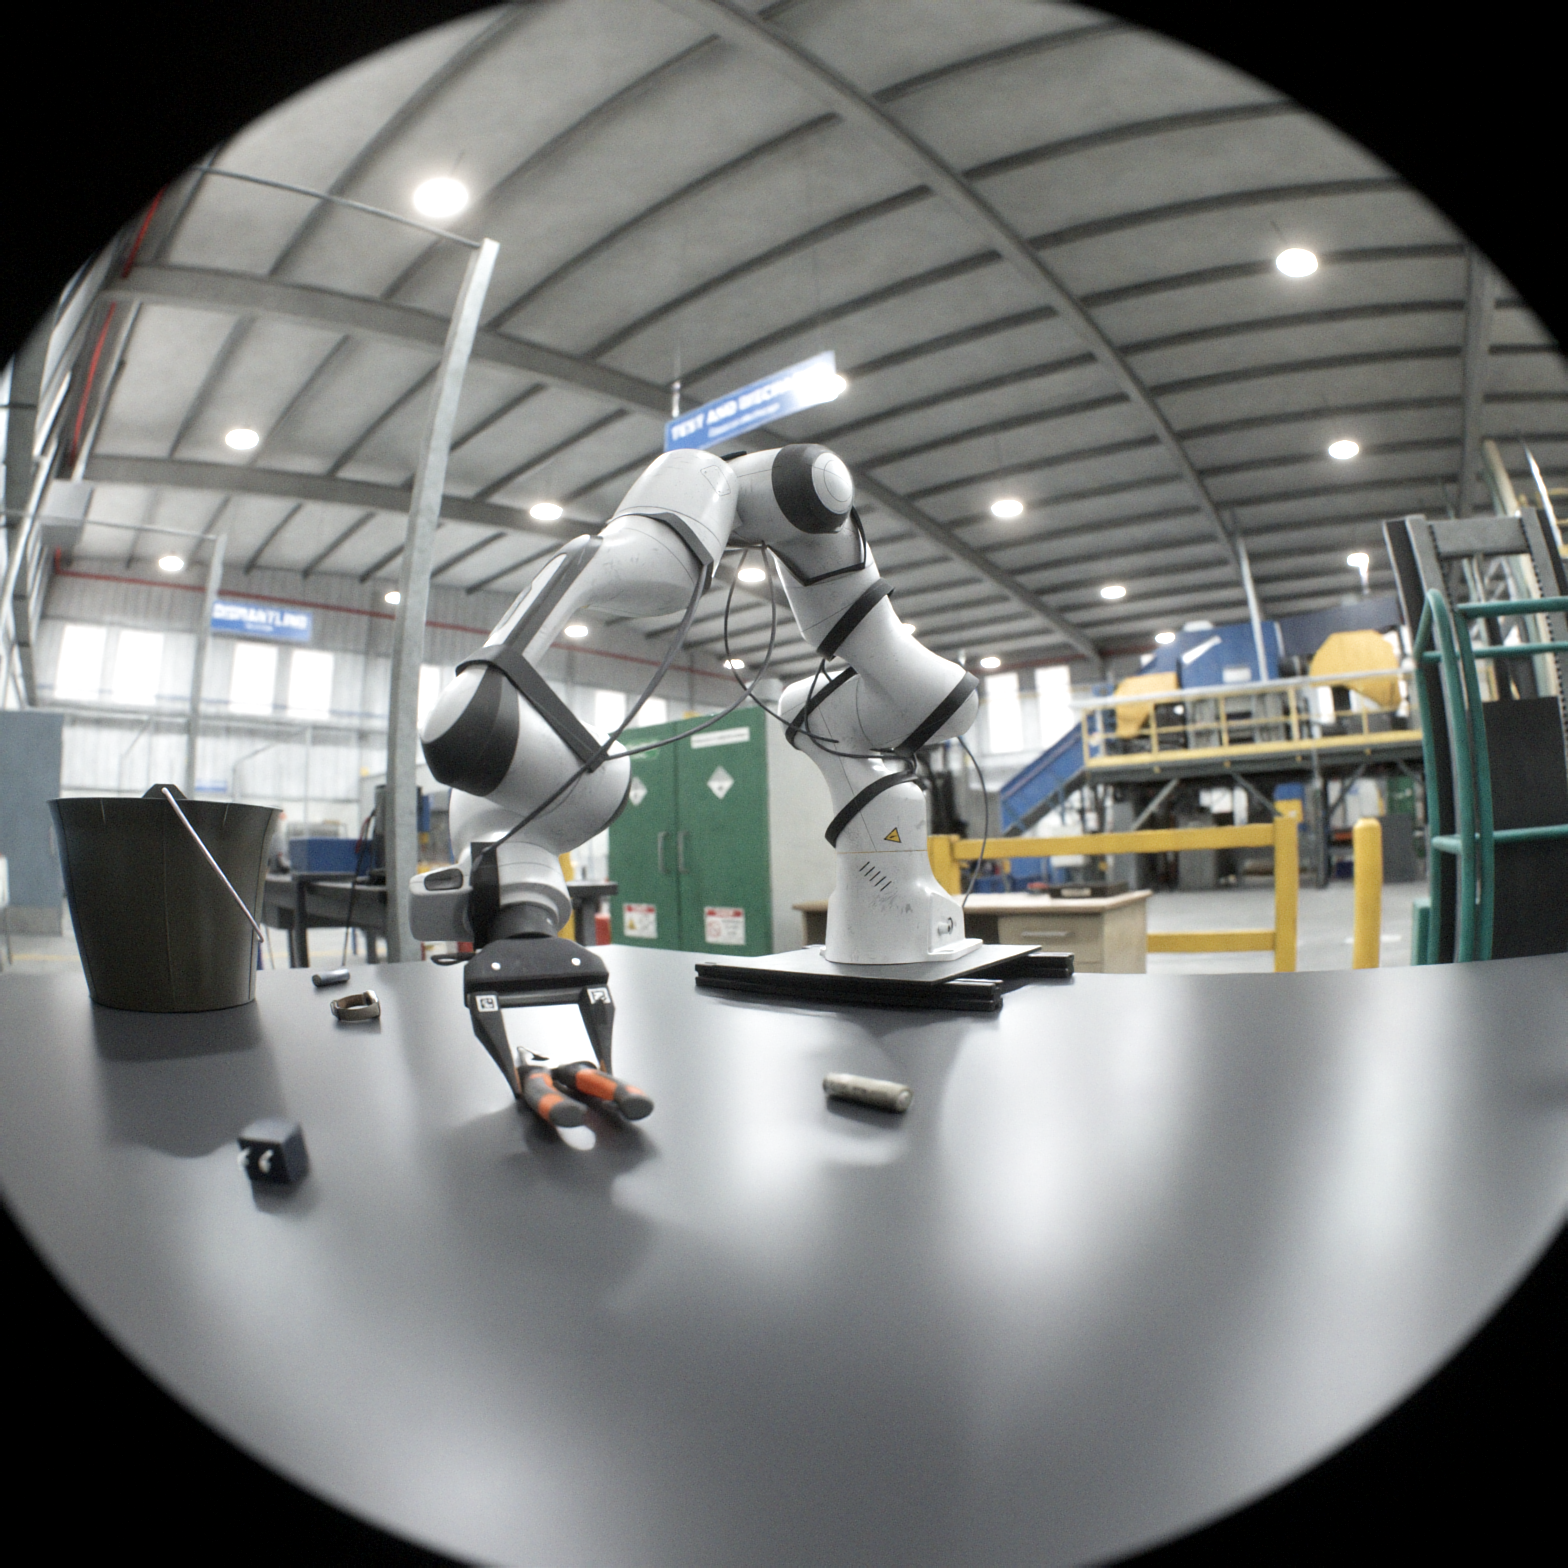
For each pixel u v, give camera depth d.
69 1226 0.185
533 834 0.647
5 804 5.463
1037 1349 0.197
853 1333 0.221
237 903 0.693
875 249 7.544
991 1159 0.386
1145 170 5.486
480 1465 0.130
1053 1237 0.283
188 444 9.088
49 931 5.765
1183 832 3.371
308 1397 0.141
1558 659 1.374
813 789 4.102
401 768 1.792
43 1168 0.225
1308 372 9.385
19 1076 0.335
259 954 4.162
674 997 0.940
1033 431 12.757
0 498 3.831
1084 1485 0.120
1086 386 11.028
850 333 9.587
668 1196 0.351
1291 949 2.992
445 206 4.796
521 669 0.592
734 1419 0.169
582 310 8.398
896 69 4.341
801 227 7.062
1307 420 10.489
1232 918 8.016
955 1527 0.111
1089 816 12.931
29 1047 0.404
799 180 6.168
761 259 7.579
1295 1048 0.506
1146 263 7.363
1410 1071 0.390
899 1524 0.115
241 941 0.731
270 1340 0.167
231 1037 0.583
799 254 7.622
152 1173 0.271
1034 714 25.790
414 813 1.811
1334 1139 0.321
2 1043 0.389
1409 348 7.847
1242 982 0.797
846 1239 0.301
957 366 10.571
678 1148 0.423
